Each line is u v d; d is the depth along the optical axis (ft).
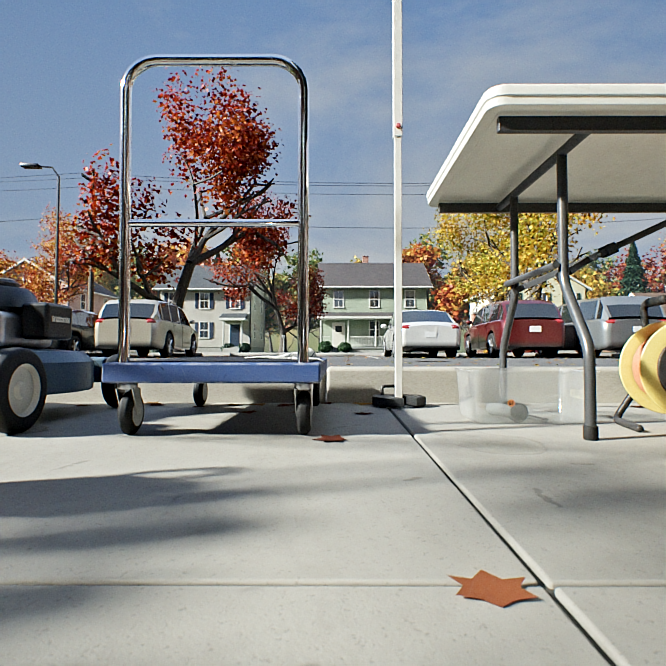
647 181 5.154
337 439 3.626
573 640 1.118
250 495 2.236
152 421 4.571
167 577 1.427
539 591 1.345
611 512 2.003
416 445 3.419
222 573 1.453
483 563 1.522
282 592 1.339
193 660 1.045
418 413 5.166
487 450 3.249
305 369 3.662
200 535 1.751
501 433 3.918
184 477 2.552
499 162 4.636
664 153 4.423
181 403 6.131
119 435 3.815
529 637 1.129
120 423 3.733
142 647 1.090
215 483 2.437
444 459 2.979
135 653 1.069
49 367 4.475
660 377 3.902
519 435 3.826
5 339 4.538
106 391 5.483
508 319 5.310
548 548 1.638
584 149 4.336
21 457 3.028
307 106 3.755
